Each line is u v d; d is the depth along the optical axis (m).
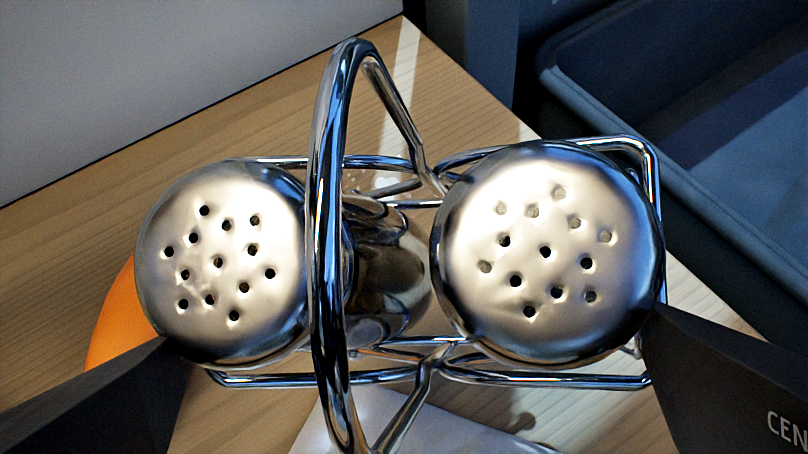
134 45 0.350
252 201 0.099
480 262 0.092
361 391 0.285
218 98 0.406
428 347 0.304
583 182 0.090
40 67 0.329
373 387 0.286
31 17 0.310
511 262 0.091
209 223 0.100
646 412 0.279
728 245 0.466
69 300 0.333
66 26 0.322
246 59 0.398
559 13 0.602
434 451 0.269
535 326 0.090
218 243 0.099
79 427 0.078
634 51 0.641
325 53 0.430
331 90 0.064
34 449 0.071
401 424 0.097
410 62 0.419
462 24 0.429
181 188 0.102
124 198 0.370
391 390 0.286
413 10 0.493
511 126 0.381
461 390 0.291
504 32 0.455
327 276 0.058
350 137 0.385
